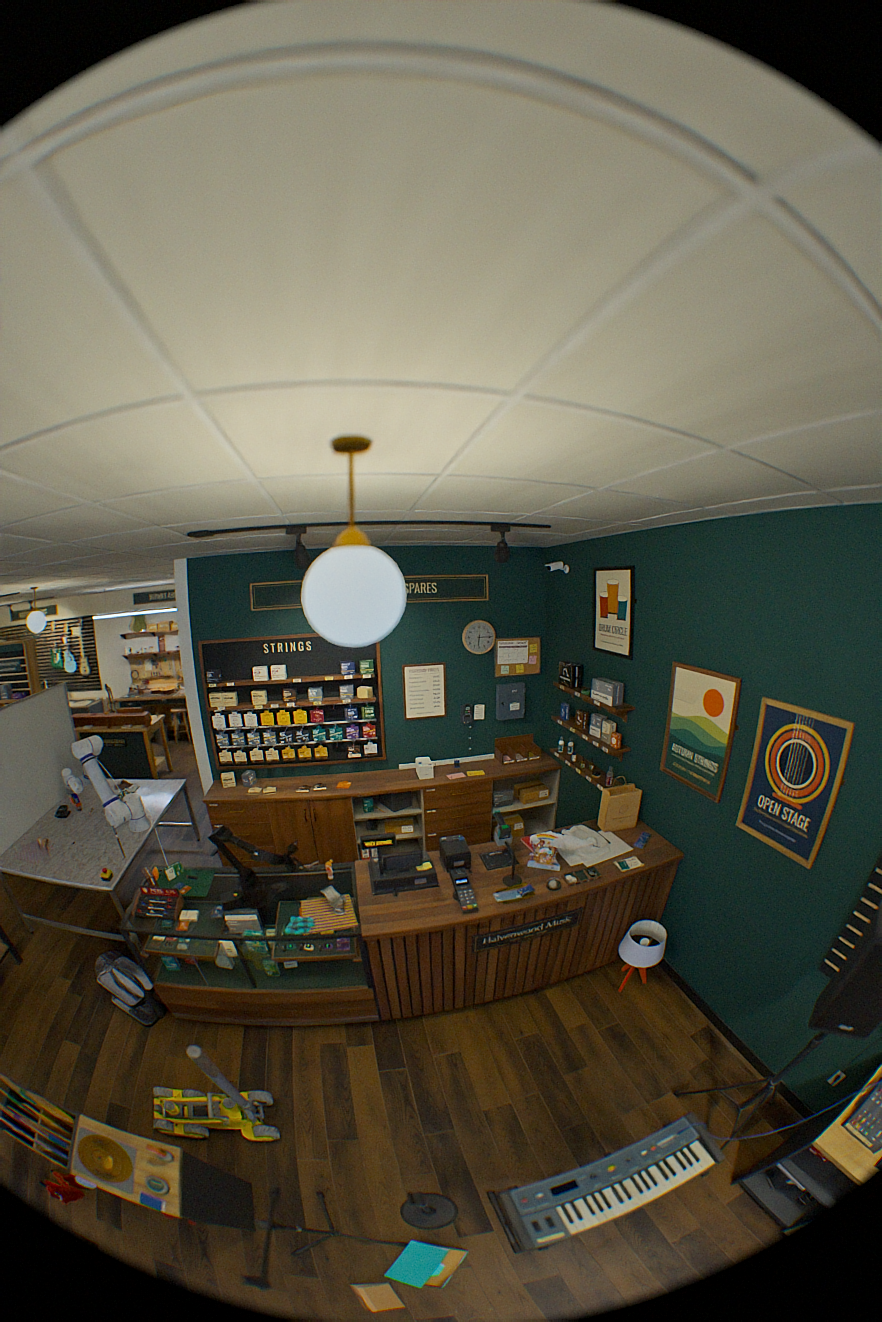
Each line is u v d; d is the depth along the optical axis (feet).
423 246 0.974
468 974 6.000
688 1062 3.910
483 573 11.724
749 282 0.795
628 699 8.612
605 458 3.468
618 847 7.212
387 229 0.871
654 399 2.104
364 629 3.062
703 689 6.338
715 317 1.115
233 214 0.657
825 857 3.549
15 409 1.235
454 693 12.095
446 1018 6.140
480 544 11.409
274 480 3.962
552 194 0.660
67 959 5.552
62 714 10.148
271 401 2.186
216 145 0.328
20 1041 2.422
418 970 5.823
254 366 1.723
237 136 0.320
